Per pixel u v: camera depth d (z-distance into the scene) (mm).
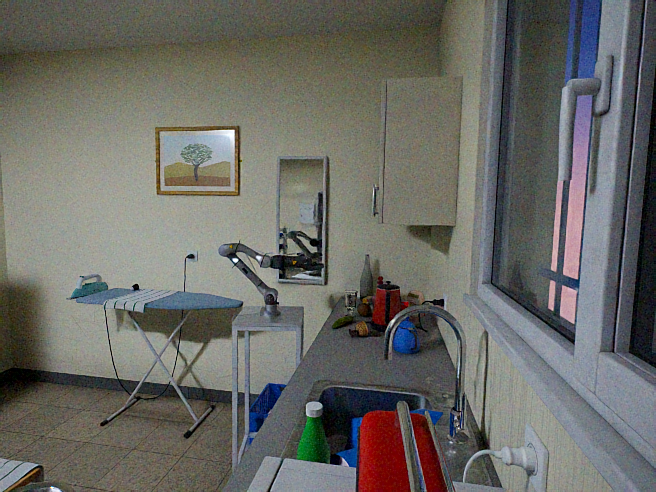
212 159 2725
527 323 781
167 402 2878
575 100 479
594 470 469
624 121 451
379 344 1693
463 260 1361
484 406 1002
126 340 2995
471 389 1162
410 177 1558
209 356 2878
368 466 336
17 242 3099
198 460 2223
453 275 1565
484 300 1140
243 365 2834
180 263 2855
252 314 2039
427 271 2537
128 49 2782
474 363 1134
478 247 1230
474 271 1238
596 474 465
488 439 953
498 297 998
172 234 2846
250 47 2621
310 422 718
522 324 810
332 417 1277
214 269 2810
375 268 2597
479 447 961
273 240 2709
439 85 1508
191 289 2857
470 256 1244
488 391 968
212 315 2844
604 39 486
